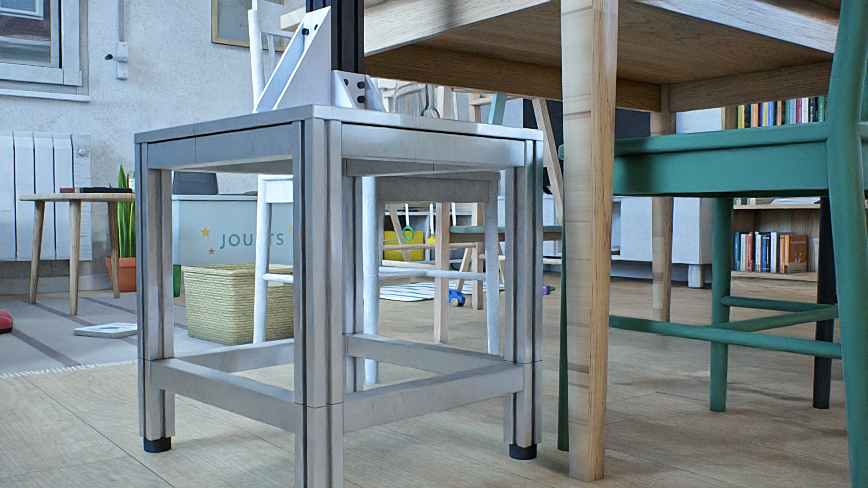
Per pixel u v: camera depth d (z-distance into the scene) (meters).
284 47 4.359
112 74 3.807
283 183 1.894
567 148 1.063
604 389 1.071
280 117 0.920
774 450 1.201
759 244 3.674
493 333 1.949
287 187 1.883
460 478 1.079
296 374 0.911
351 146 0.917
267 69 4.301
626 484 1.053
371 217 1.667
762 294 3.541
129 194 2.768
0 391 1.603
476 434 1.295
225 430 1.319
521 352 1.148
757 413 1.426
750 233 3.705
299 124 0.895
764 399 1.533
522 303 1.144
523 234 1.139
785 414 1.417
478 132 1.062
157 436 1.190
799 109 3.565
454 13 1.258
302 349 0.904
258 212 1.957
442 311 2.206
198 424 1.356
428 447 1.223
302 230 0.900
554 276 4.584
